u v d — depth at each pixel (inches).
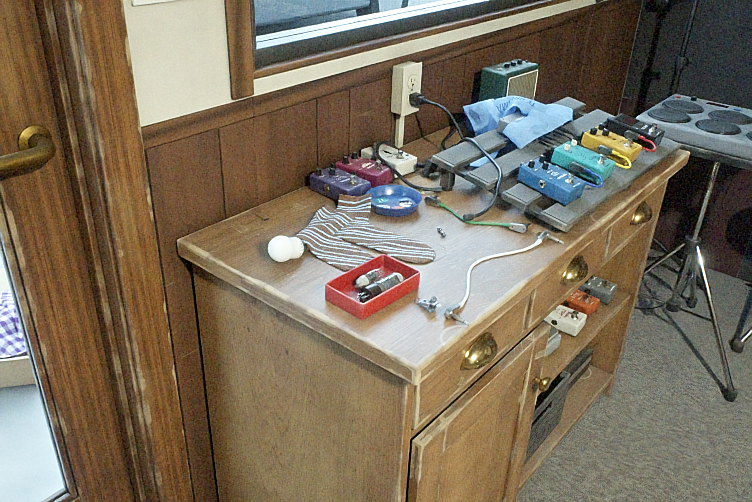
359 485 46.73
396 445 42.40
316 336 43.62
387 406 41.55
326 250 47.94
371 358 39.58
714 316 83.89
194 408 56.78
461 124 68.81
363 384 42.29
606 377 81.02
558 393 69.57
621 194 58.41
